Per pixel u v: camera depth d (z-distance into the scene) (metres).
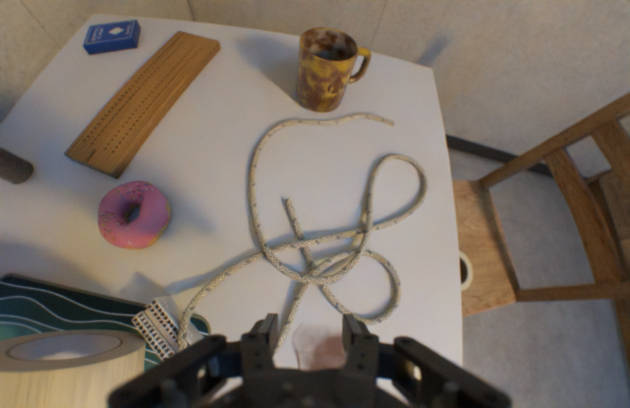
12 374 0.110
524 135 1.139
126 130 0.293
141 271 0.254
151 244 0.254
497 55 0.792
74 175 0.281
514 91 0.916
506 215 1.247
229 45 0.398
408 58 0.887
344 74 0.297
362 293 0.278
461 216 0.667
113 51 0.365
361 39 0.847
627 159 0.374
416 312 0.277
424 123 0.388
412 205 0.328
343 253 0.282
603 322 1.094
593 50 0.679
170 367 0.082
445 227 0.323
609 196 1.208
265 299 0.263
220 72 0.371
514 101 0.963
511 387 0.924
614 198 1.180
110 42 0.349
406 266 0.296
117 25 0.365
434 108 0.406
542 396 0.922
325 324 0.261
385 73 0.421
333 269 0.284
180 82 0.333
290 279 0.274
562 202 1.356
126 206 0.254
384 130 0.369
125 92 0.315
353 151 0.346
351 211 0.312
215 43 0.372
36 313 0.219
